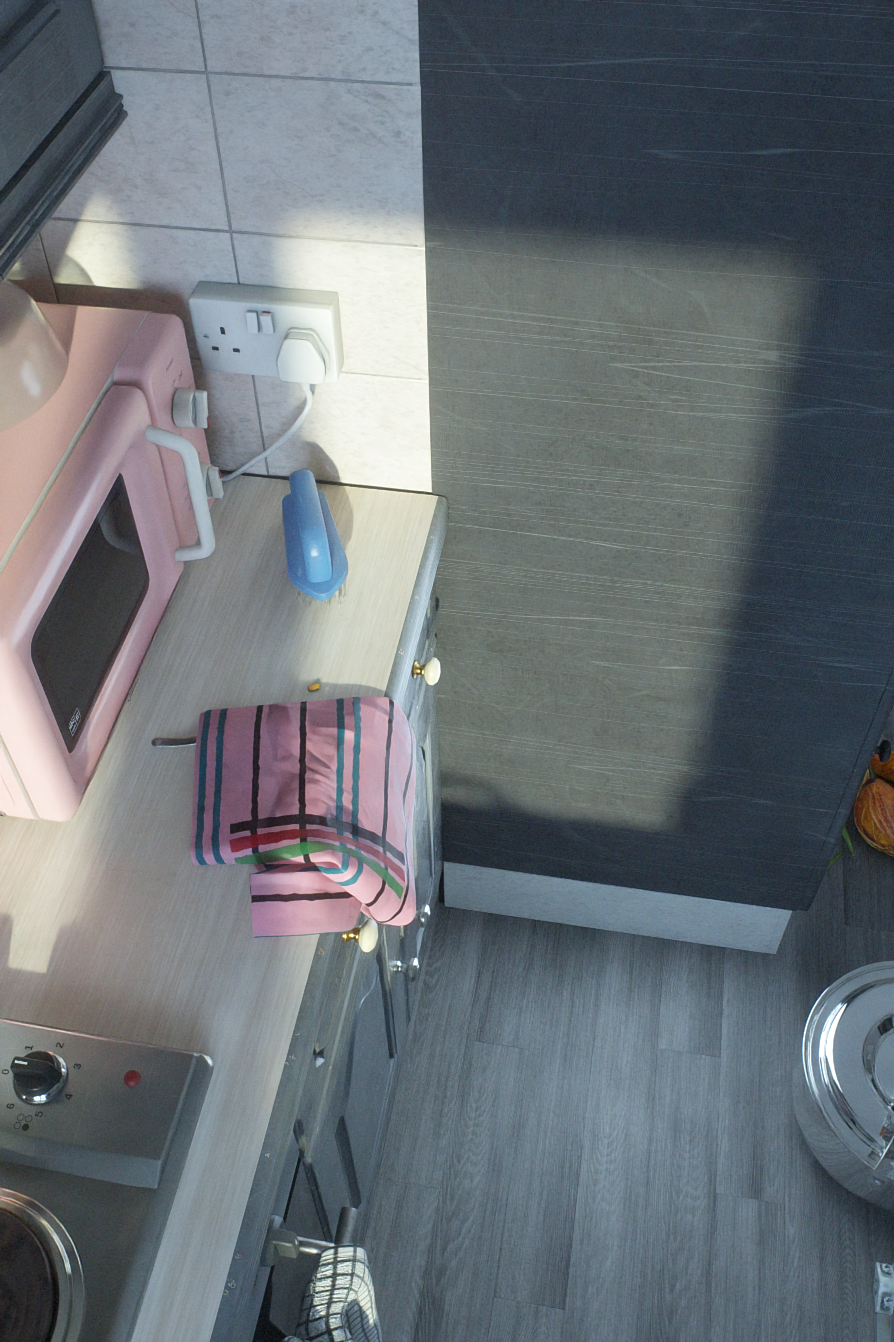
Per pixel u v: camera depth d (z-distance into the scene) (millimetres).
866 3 945
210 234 1200
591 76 1025
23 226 967
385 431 1346
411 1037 1936
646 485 1340
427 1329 1659
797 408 1233
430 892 1850
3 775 1041
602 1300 1679
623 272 1155
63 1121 920
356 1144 1421
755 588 1424
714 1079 1882
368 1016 1392
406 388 1298
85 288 1274
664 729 1641
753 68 997
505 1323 1662
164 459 1206
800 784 1677
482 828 1893
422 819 1650
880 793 2104
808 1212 1750
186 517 1284
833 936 2038
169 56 1073
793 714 1574
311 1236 1201
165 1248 874
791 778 1671
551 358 1241
